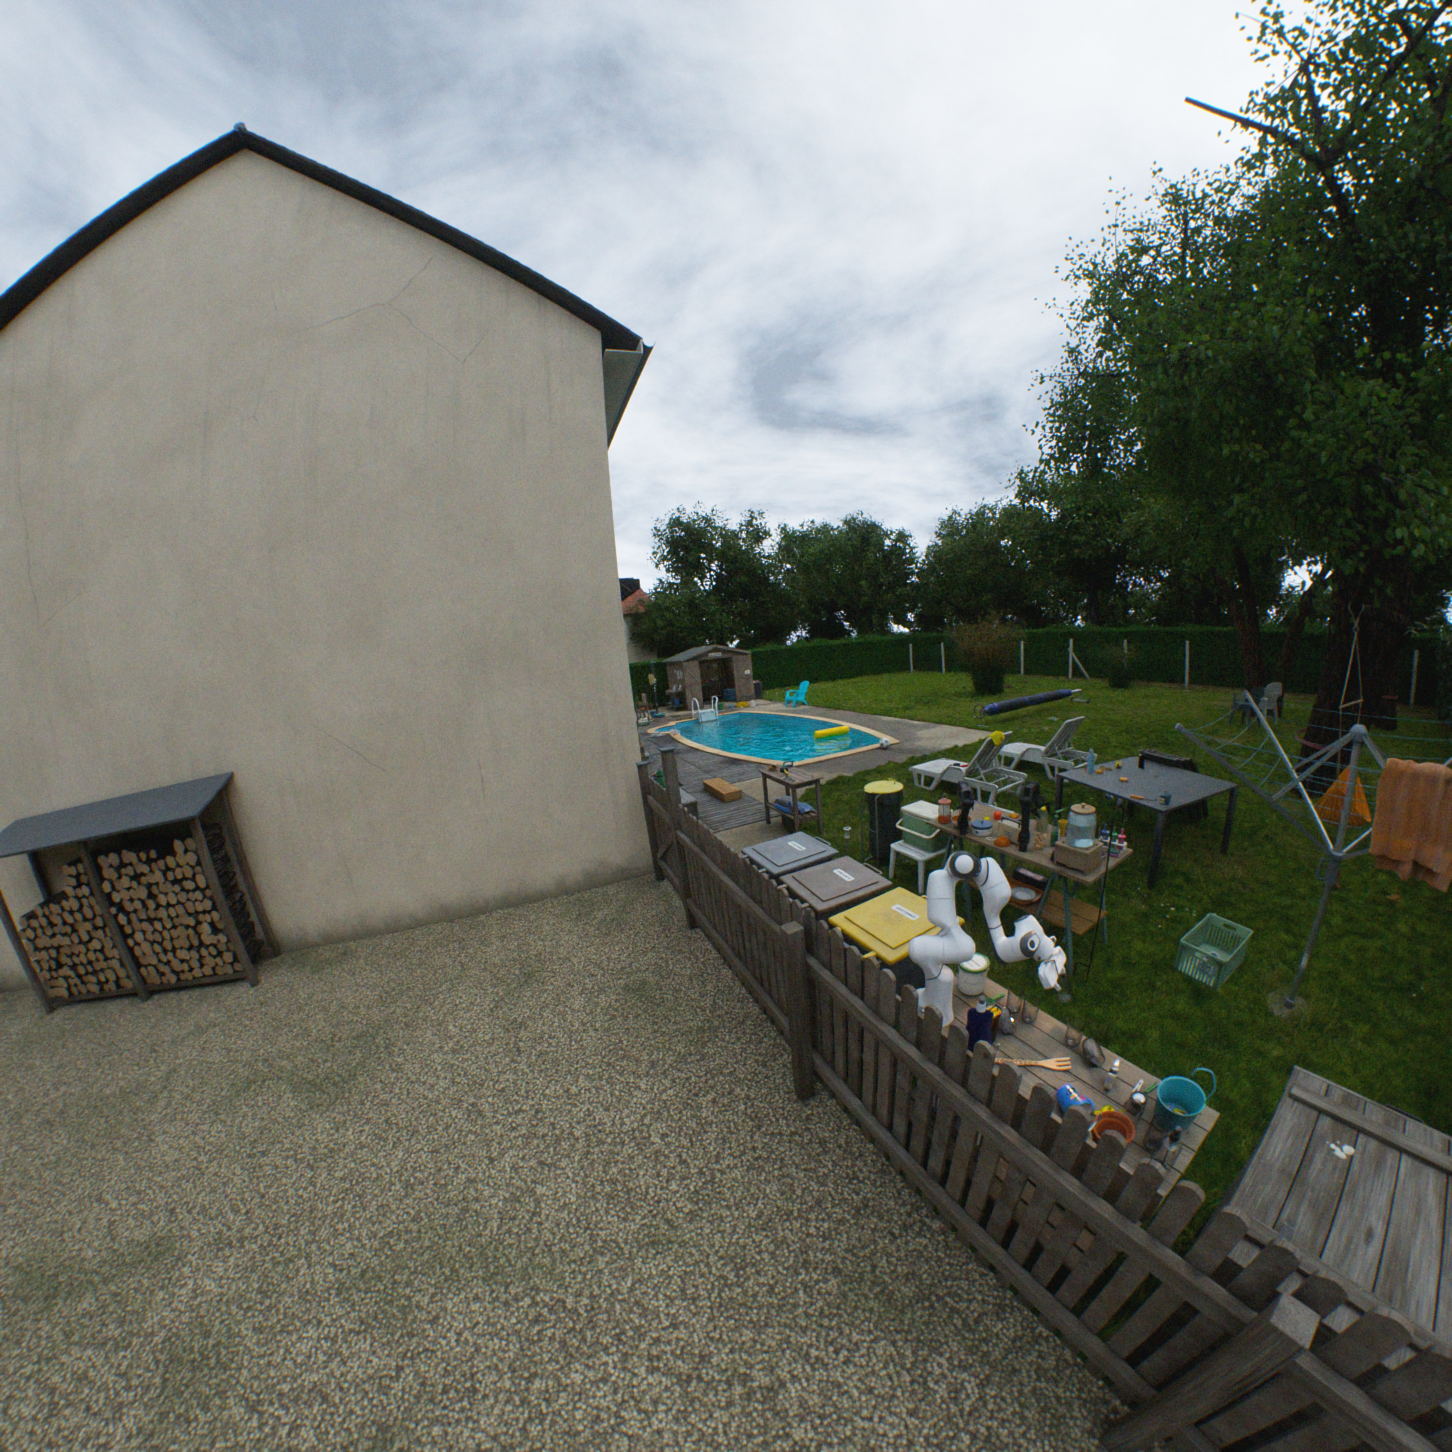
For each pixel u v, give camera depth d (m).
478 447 3.914
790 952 2.049
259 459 2.989
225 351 2.547
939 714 13.105
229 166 1.897
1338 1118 0.715
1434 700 6.860
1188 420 3.866
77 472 2.036
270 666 3.372
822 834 5.816
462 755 4.295
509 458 4.061
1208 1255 0.527
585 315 4.037
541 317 3.884
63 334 1.592
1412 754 4.558
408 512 3.747
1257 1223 0.593
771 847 3.401
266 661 3.348
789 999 2.145
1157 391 3.369
